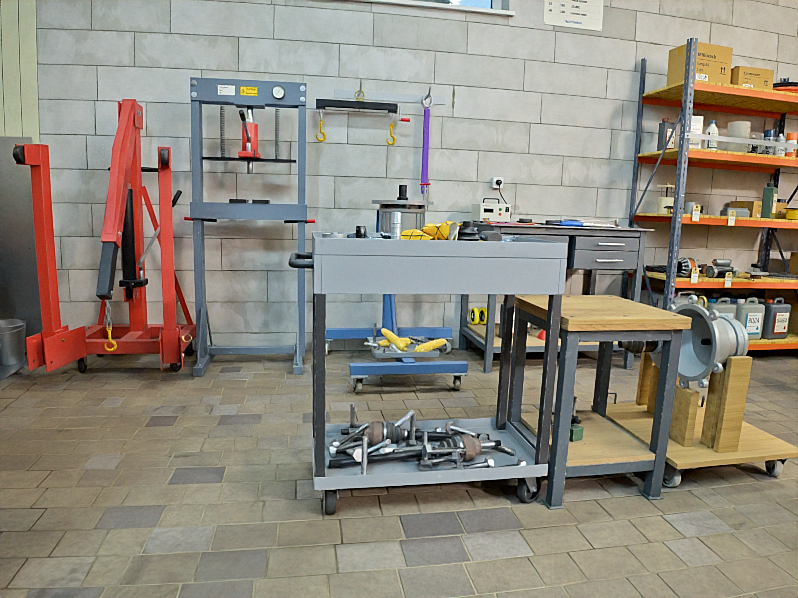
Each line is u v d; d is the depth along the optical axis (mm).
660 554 1419
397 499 1688
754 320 3430
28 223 3008
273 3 3063
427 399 2612
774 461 1831
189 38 3019
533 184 3514
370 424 1763
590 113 3495
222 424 2227
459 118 3359
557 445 1617
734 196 3783
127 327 3134
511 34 3322
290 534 1483
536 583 1303
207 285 3275
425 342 2891
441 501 1683
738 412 1754
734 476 1866
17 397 2424
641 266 3111
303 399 2557
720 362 1723
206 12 3010
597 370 2047
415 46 3239
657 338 1615
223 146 2909
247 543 1430
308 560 1372
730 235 3831
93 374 2806
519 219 3422
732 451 1779
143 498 1628
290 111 3183
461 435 1683
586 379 2995
